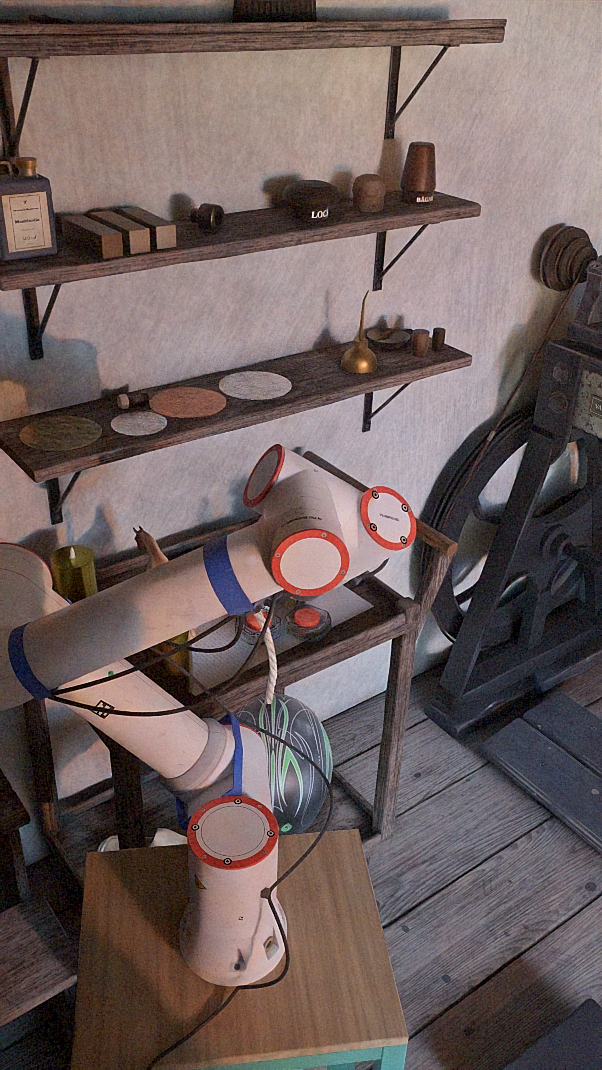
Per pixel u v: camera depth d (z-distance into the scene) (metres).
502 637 2.675
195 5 1.477
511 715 2.576
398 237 1.931
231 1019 1.218
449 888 2.092
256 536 0.964
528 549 2.434
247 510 2.021
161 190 1.578
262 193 1.696
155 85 1.495
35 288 1.519
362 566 1.105
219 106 1.574
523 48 1.906
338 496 1.055
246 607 0.979
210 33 1.339
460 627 2.448
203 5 1.485
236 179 1.652
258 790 1.289
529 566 2.474
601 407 2.082
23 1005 1.617
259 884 1.194
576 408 2.142
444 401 2.244
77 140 1.460
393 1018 1.227
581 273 2.131
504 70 1.902
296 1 1.500
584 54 2.013
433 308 2.083
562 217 2.201
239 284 1.752
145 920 1.336
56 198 1.481
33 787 2.011
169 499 1.881
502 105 1.940
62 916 2.003
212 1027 1.209
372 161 1.808
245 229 1.575
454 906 2.053
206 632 0.988
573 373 2.095
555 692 2.507
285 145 1.680
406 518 1.094
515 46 1.892
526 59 1.924
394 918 2.025
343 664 2.474
